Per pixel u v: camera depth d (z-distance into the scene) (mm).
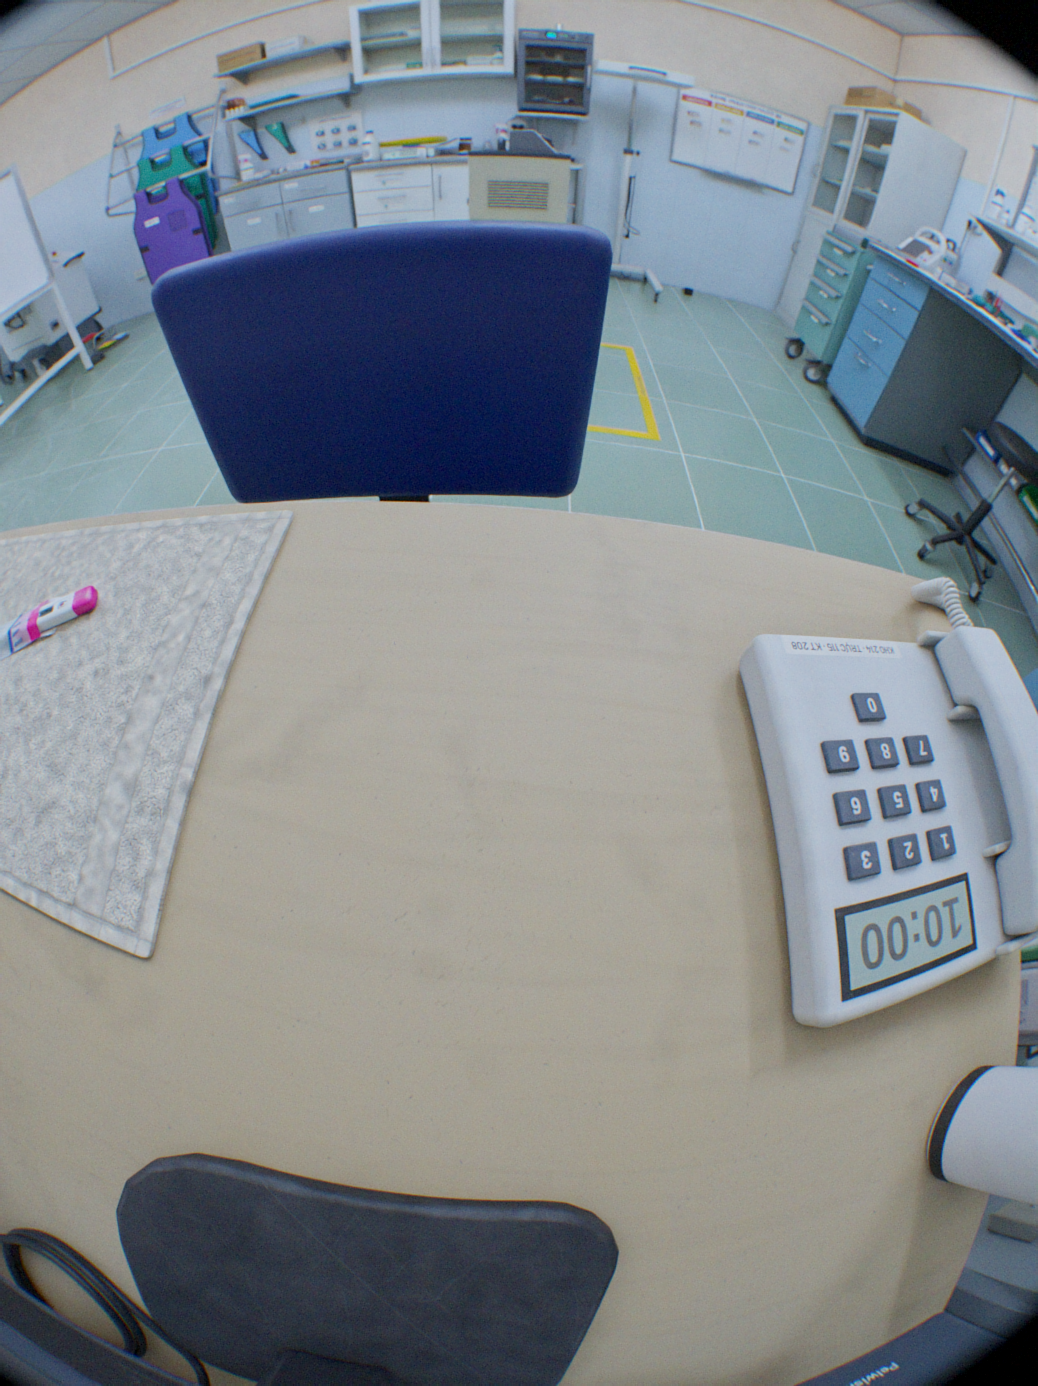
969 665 197
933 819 185
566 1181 148
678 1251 121
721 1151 148
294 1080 170
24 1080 146
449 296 316
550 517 320
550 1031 183
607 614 282
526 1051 179
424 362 373
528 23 969
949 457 1482
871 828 186
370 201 1922
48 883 201
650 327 2124
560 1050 179
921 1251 80
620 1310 104
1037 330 699
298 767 240
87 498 1521
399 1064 176
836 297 1502
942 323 1026
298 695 259
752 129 1366
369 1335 90
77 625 282
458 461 474
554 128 1689
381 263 288
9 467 1776
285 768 240
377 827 227
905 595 297
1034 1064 275
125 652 270
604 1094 168
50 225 1788
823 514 1415
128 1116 150
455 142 1832
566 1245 120
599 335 349
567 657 269
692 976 192
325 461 471
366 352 362
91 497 1521
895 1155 127
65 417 1957
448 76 1319
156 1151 142
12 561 323
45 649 274
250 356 354
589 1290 106
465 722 251
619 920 206
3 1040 155
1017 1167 59
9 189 919
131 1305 77
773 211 1878
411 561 302
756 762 239
